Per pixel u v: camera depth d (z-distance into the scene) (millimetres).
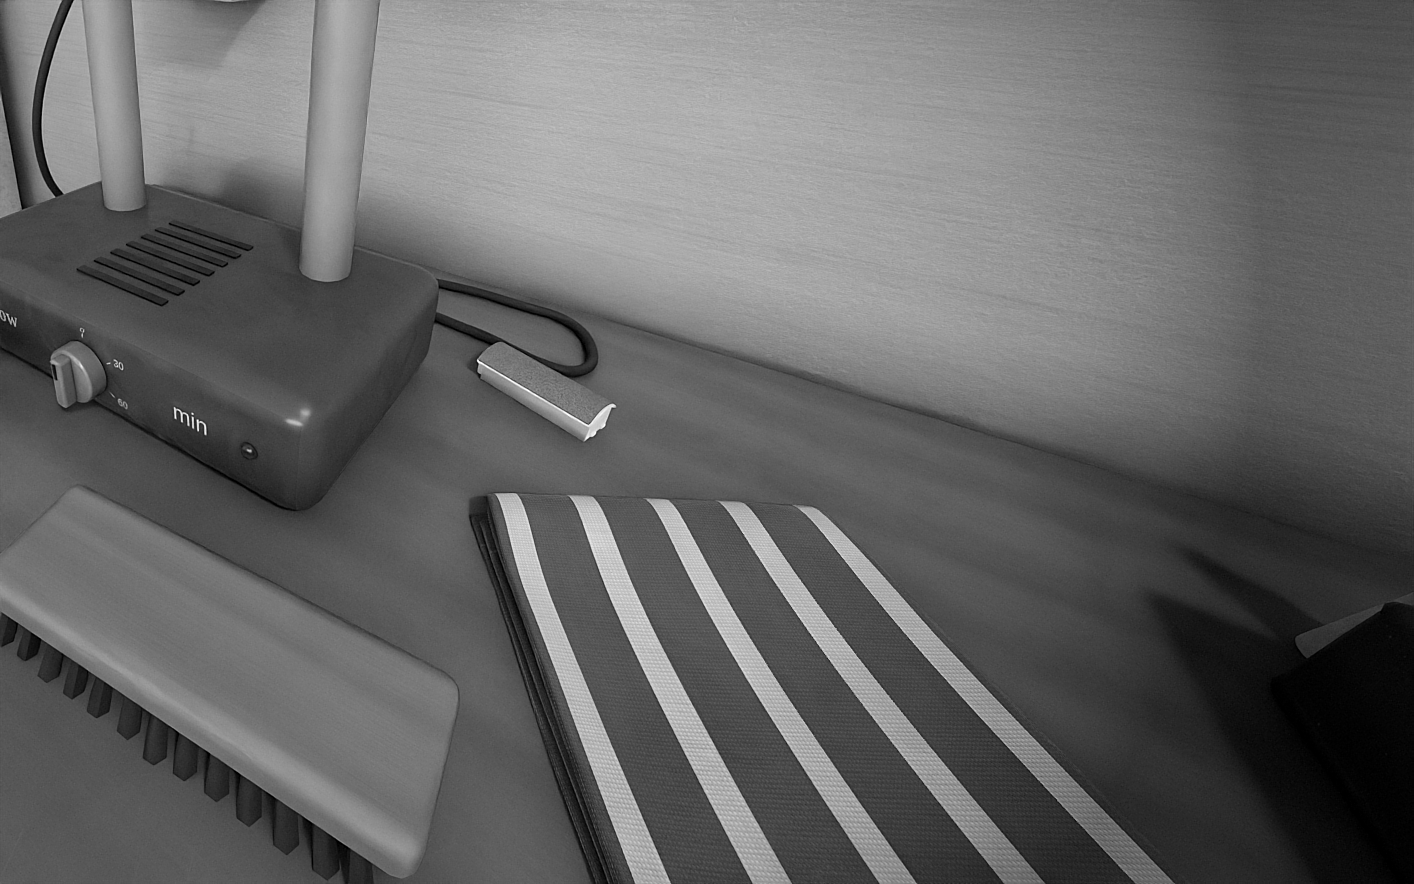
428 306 321
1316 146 242
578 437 313
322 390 245
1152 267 278
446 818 177
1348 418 264
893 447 313
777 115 331
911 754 187
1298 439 274
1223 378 279
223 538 257
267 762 158
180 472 288
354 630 187
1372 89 231
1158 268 277
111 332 286
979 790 179
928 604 238
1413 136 230
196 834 173
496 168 428
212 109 550
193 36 531
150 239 353
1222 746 198
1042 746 187
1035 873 162
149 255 339
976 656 221
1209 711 207
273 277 320
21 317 324
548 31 377
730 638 217
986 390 327
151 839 172
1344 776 186
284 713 166
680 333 402
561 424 319
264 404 244
